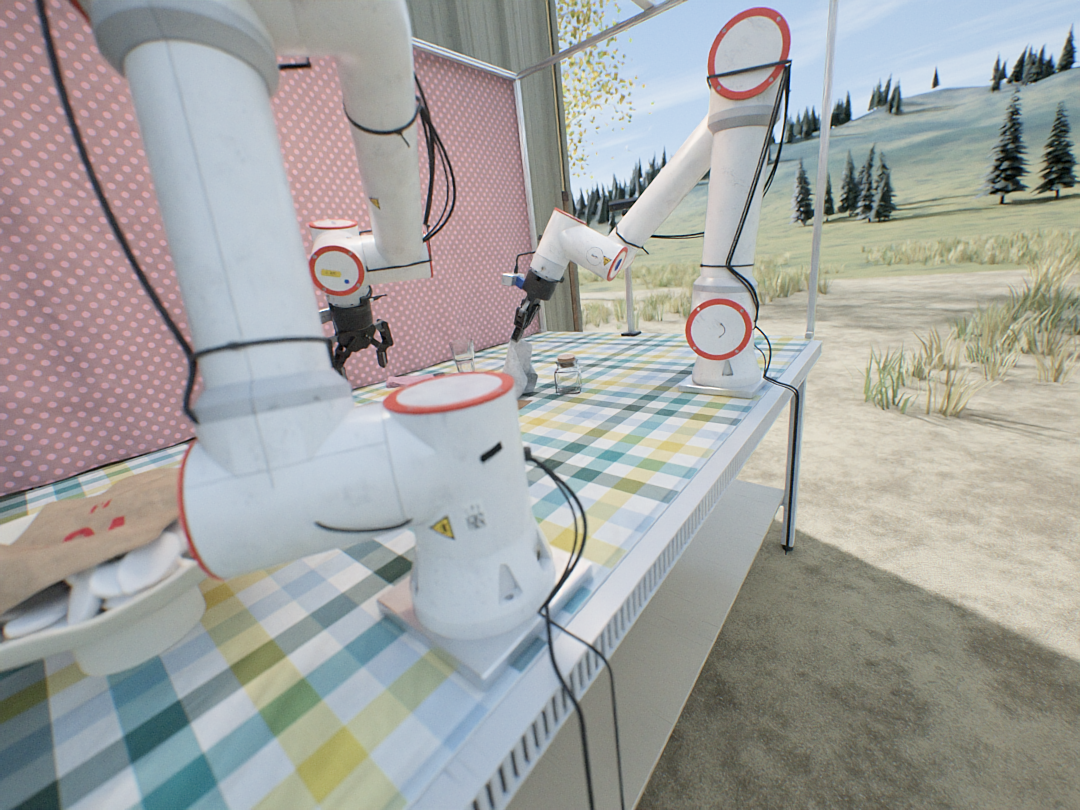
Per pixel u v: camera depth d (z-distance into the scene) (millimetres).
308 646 420
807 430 2554
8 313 853
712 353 825
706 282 804
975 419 2448
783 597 1409
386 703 354
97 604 351
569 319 2576
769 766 967
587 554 502
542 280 986
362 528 343
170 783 314
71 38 869
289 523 318
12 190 831
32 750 350
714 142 750
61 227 886
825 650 1216
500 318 1880
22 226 846
